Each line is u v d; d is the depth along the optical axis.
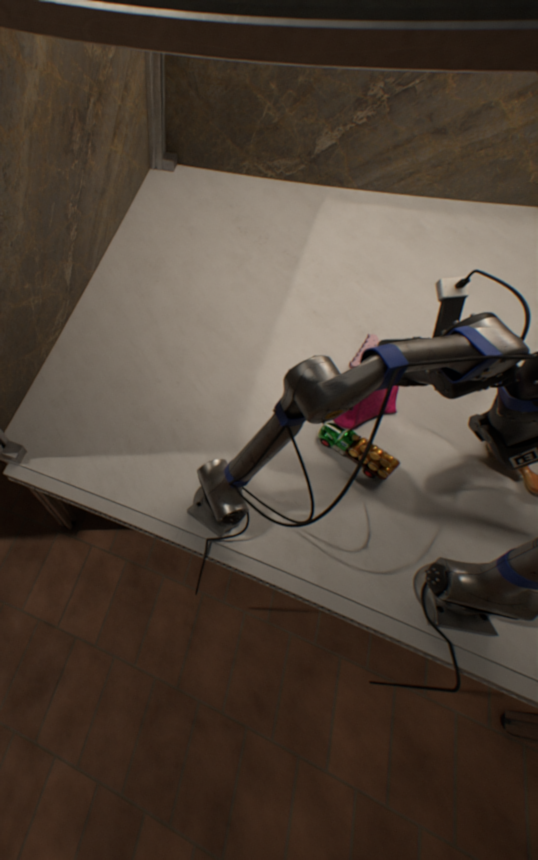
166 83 1.379
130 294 1.338
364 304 1.236
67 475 1.101
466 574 0.807
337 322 1.220
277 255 1.343
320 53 0.213
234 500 0.893
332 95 1.255
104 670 1.564
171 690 1.522
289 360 1.183
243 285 1.308
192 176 1.528
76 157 1.116
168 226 1.443
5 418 1.157
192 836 1.379
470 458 1.032
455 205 1.347
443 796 1.376
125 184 1.419
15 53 0.846
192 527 1.016
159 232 1.436
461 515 0.982
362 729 1.444
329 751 1.429
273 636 1.560
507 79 1.129
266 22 0.212
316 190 1.437
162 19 0.225
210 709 1.492
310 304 1.254
